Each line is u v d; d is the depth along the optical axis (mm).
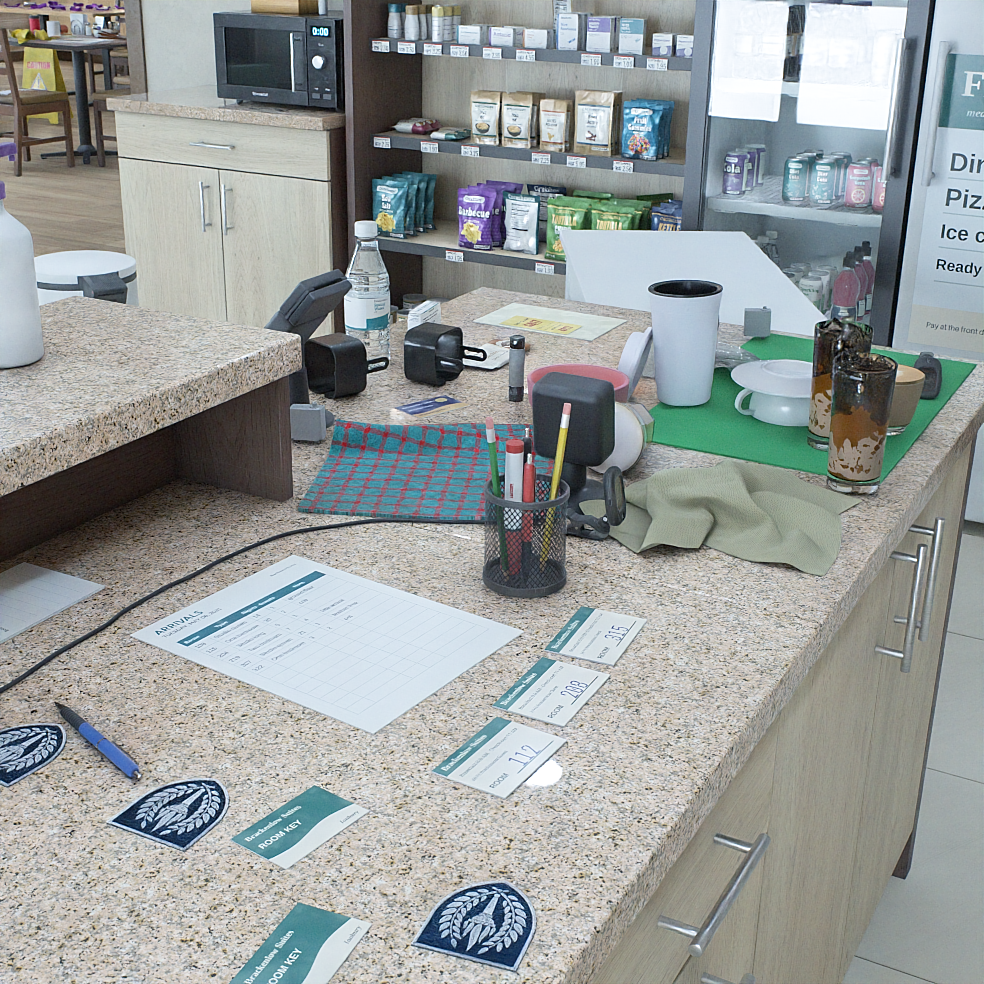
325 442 1743
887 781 2030
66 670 1208
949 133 3479
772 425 1824
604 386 1510
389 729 1129
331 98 4592
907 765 2172
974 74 3409
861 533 1511
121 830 998
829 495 1606
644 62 4118
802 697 1438
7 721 1130
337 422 1689
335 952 883
